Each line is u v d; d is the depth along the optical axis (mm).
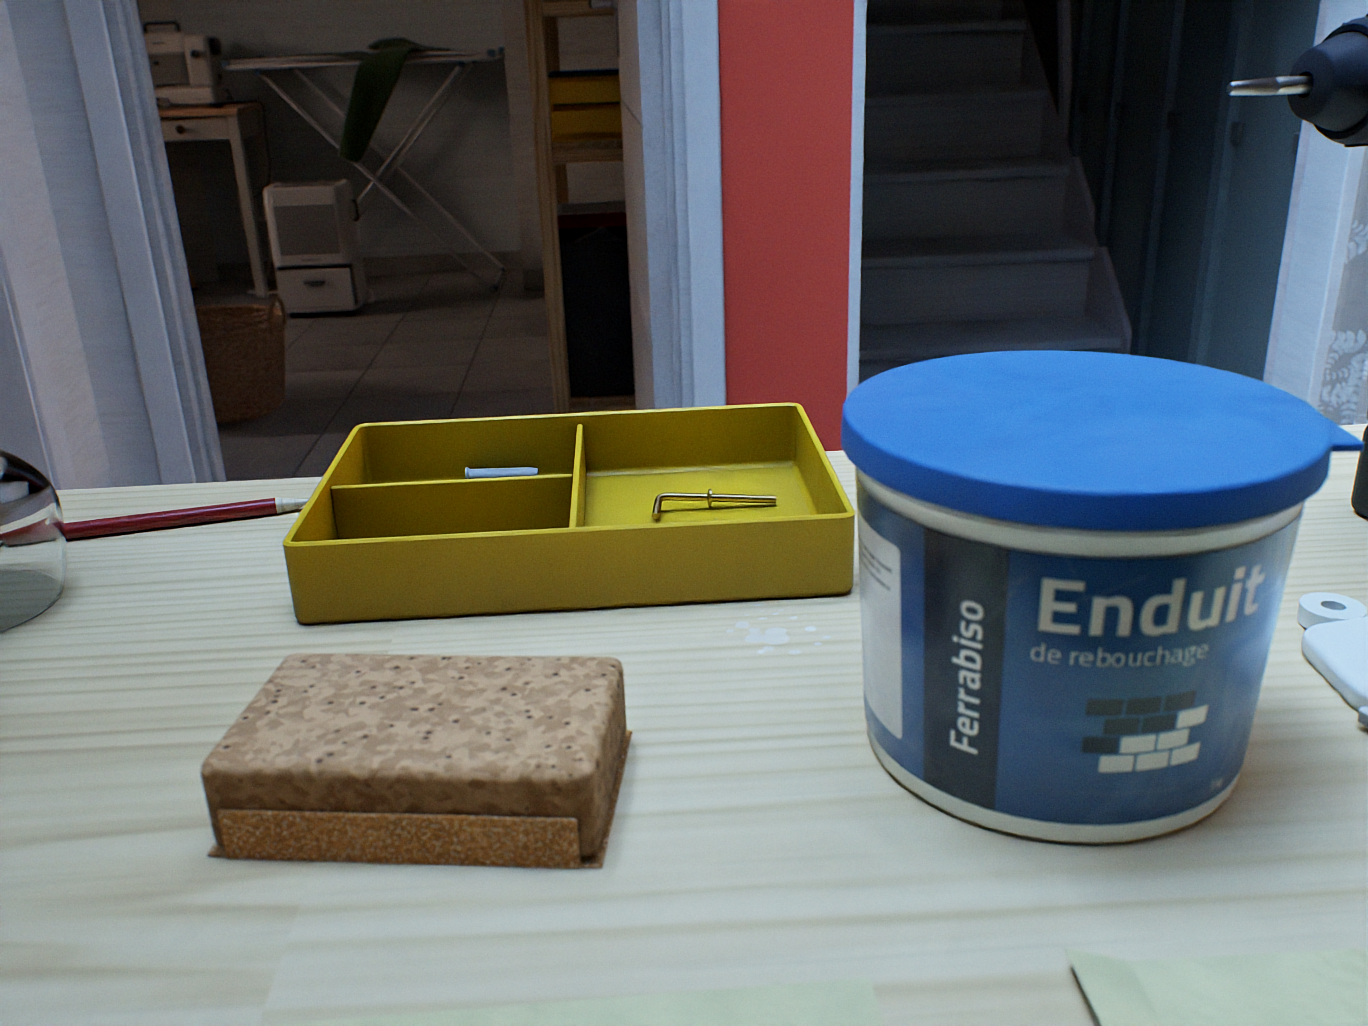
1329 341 2298
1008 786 330
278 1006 288
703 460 611
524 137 4716
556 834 327
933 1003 282
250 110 4922
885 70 3860
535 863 331
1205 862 324
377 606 470
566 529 463
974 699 325
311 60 4573
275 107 5154
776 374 2181
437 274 5393
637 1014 281
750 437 607
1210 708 319
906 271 3377
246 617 481
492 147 5261
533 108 2957
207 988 294
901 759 355
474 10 5054
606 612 474
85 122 1963
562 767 324
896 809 351
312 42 5067
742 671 428
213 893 327
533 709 351
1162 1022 274
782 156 2040
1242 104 2557
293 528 473
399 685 367
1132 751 318
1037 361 389
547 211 3050
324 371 3918
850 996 284
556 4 2876
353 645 456
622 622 466
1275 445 308
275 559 533
